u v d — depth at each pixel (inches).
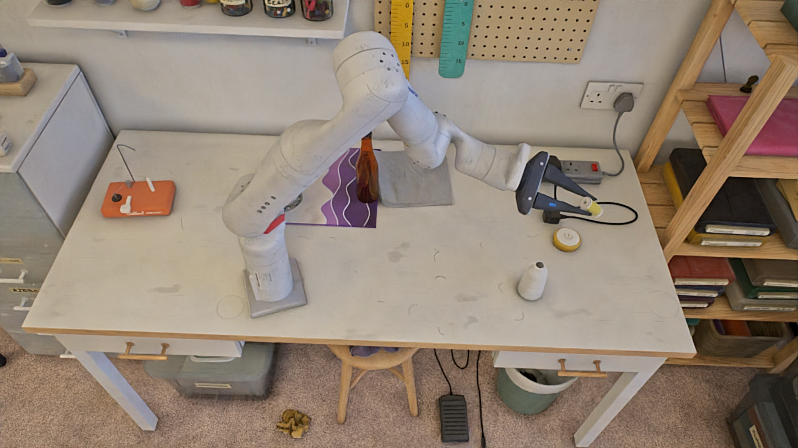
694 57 53.70
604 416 64.21
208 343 51.05
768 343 74.57
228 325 49.56
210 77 59.95
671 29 54.08
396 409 75.27
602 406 64.03
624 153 64.86
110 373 60.23
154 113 64.02
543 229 57.41
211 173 61.09
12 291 64.49
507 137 65.30
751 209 57.27
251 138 64.75
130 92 61.80
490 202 59.53
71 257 53.66
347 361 60.47
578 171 60.91
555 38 54.13
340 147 33.31
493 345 49.10
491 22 53.02
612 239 56.83
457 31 52.63
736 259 68.40
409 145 39.71
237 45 56.80
